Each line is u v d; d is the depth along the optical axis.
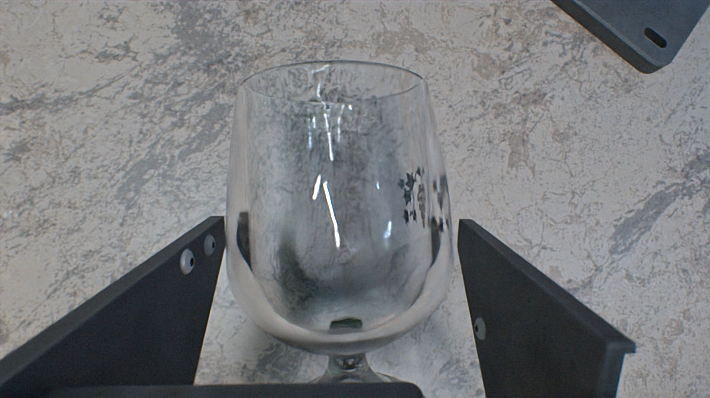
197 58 0.186
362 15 0.199
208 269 0.106
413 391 0.051
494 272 0.095
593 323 0.059
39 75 0.176
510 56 0.206
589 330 0.058
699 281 0.200
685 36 0.209
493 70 0.204
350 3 0.199
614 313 0.191
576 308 0.064
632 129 0.208
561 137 0.202
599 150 0.204
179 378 0.088
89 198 0.170
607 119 0.207
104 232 0.169
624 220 0.200
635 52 0.206
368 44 0.197
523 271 0.080
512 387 0.084
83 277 0.165
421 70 0.199
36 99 0.174
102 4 0.184
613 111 0.209
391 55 0.198
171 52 0.184
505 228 0.191
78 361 0.054
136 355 0.070
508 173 0.196
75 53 0.179
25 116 0.172
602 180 0.202
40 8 0.180
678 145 0.210
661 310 0.195
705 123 0.214
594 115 0.207
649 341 0.191
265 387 0.051
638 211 0.201
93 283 0.165
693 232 0.203
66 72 0.177
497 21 0.208
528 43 0.209
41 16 0.180
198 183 0.177
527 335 0.077
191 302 0.095
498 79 0.203
